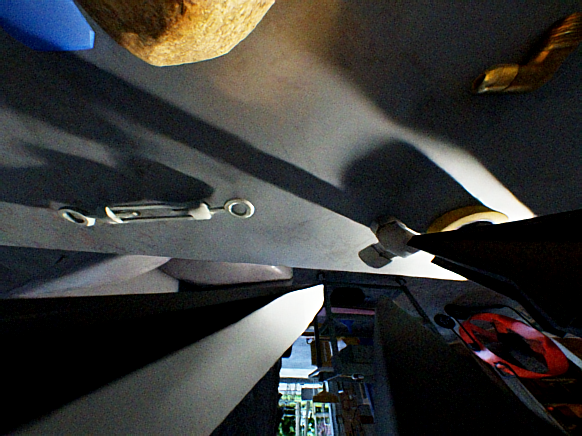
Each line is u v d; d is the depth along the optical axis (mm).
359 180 154
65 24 89
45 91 113
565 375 2900
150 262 491
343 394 4804
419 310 1294
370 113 120
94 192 166
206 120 124
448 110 118
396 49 98
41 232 206
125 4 55
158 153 140
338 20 91
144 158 143
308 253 227
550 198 165
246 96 114
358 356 963
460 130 126
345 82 108
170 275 861
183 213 170
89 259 430
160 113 121
